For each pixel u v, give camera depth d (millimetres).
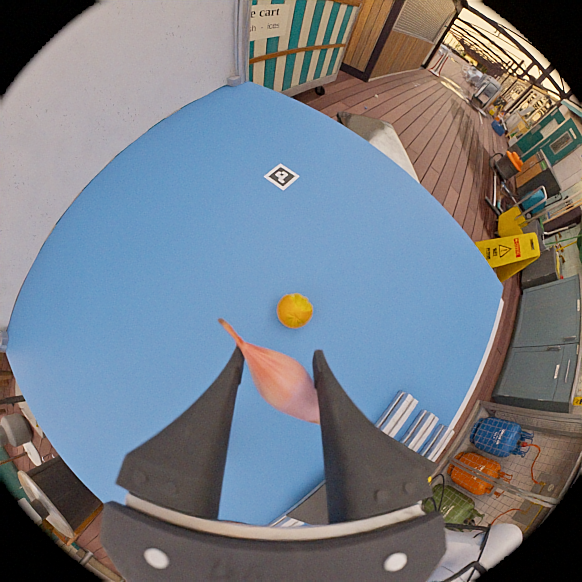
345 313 443
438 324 468
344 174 516
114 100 294
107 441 311
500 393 1064
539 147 1280
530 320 1123
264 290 432
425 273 490
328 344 427
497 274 1368
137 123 428
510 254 1067
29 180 211
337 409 74
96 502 442
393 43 1184
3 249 207
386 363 433
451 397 436
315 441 383
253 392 391
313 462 372
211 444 55
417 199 537
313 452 377
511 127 2453
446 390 438
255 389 393
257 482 348
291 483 355
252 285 431
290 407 98
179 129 493
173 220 437
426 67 2598
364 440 59
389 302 461
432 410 423
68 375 326
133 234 419
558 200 1102
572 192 811
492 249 1247
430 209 538
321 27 679
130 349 372
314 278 450
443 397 433
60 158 274
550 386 597
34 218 295
